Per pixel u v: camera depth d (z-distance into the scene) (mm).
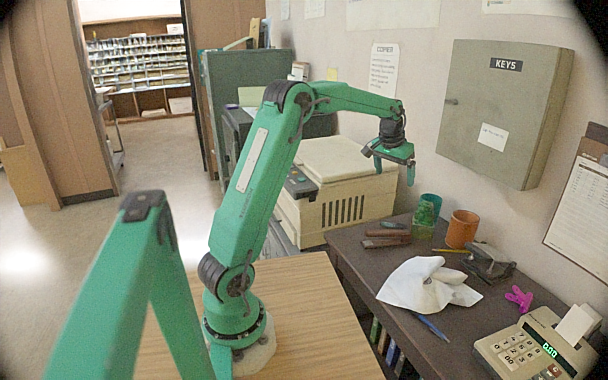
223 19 2652
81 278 1917
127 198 229
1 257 2092
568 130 677
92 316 127
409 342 681
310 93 505
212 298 562
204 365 316
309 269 895
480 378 573
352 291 1480
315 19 1856
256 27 2188
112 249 172
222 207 547
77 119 2577
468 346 645
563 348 531
